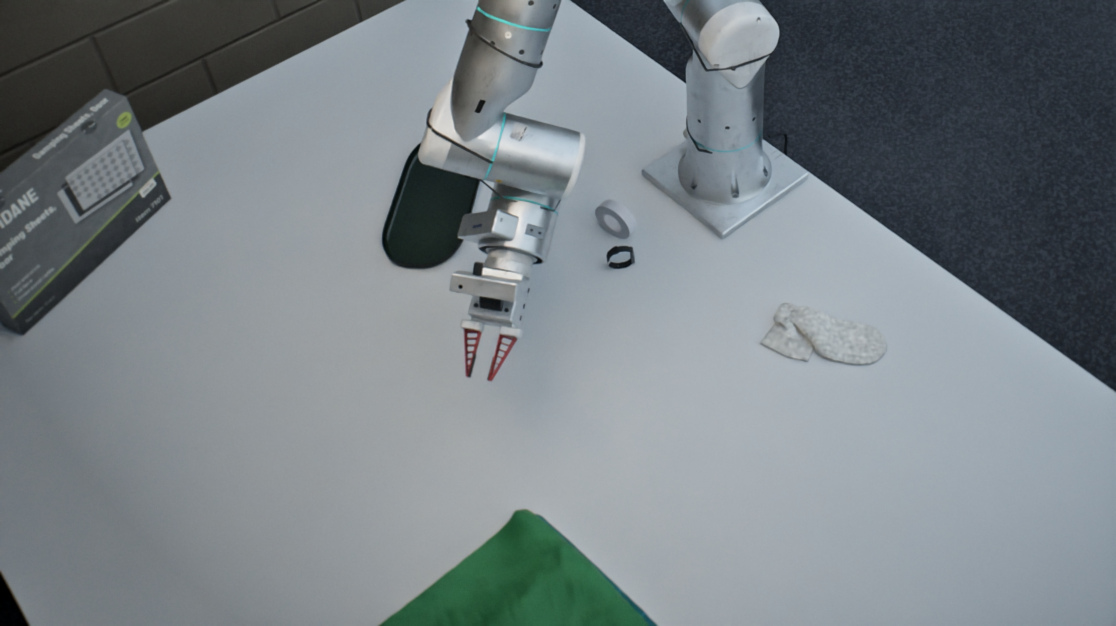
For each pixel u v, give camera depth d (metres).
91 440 1.843
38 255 1.964
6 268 1.913
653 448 1.819
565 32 2.521
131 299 2.036
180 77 3.034
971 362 1.921
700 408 1.868
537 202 1.782
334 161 2.262
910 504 1.748
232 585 1.676
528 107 2.359
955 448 1.812
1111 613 1.630
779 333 1.954
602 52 2.474
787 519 1.734
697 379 1.906
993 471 1.783
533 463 1.804
